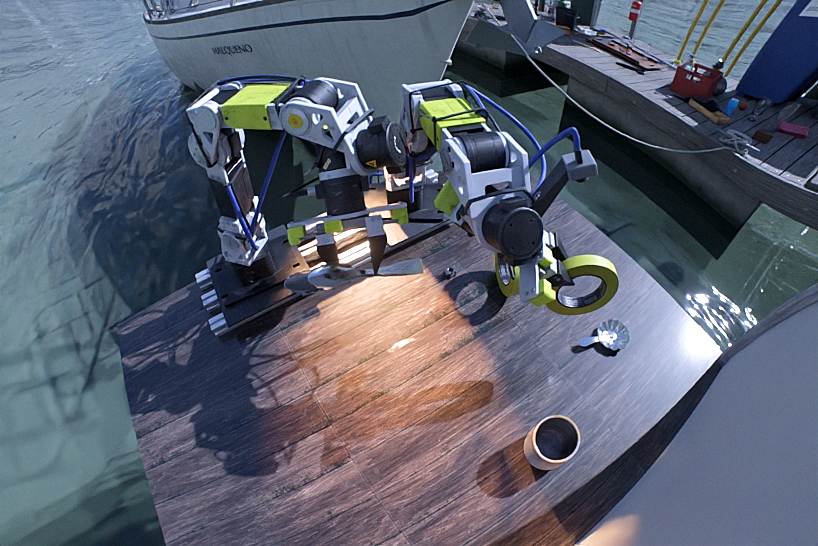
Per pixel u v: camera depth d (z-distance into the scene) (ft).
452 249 2.847
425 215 2.866
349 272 1.773
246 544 1.569
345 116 1.439
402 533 1.655
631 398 2.040
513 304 2.526
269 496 1.767
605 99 8.615
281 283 2.527
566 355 2.268
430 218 2.845
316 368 2.272
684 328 2.318
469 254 2.813
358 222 1.697
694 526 0.841
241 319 2.360
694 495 0.987
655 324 2.362
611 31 11.528
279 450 1.944
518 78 11.986
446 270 2.657
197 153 1.672
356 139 1.508
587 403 2.055
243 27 5.686
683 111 6.808
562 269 1.638
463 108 1.614
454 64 13.382
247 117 1.465
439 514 1.717
